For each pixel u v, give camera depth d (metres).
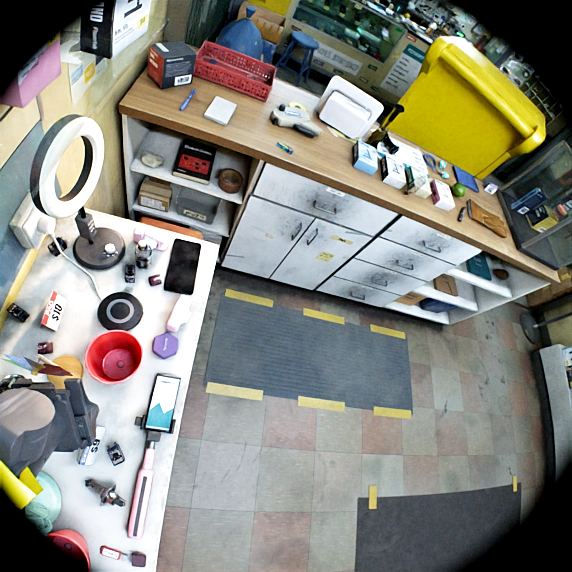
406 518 1.556
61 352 0.596
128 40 0.292
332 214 1.188
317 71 3.196
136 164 1.142
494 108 1.521
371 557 1.401
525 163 3.778
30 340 0.581
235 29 1.656
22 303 0.602
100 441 0.555
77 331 0.625
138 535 0.491
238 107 1.045
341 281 1.730
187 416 1.400
